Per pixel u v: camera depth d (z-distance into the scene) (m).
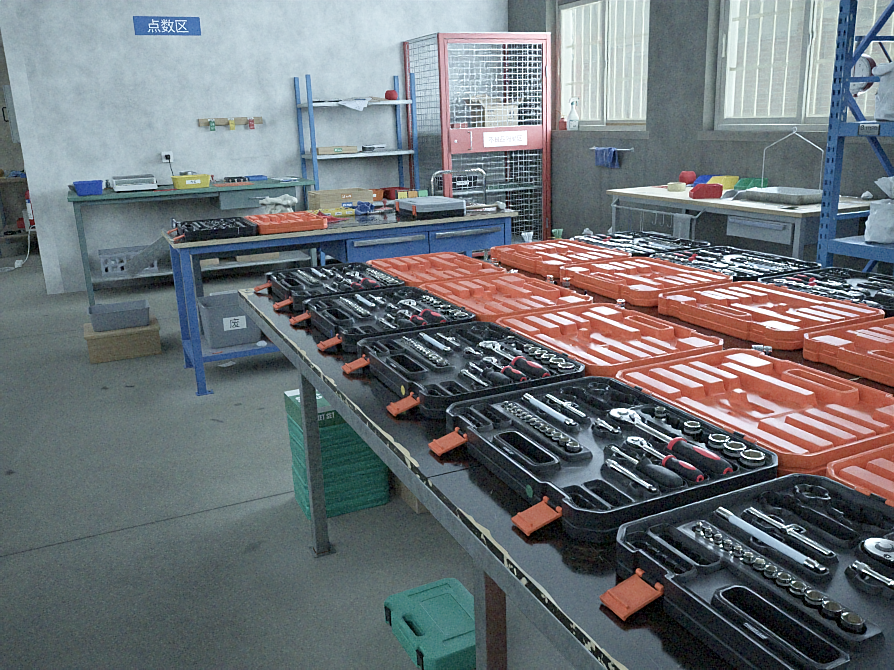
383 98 6.813
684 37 5.345
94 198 5.671
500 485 1.144
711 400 1.385
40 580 2.316
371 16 6.877
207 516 2.657
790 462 1.108
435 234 4.168
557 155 6.973
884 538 0.895
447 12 7.150
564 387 1.422
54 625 2.104
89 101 6.133
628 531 0.931
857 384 1.369
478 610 1.279
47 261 6.269
